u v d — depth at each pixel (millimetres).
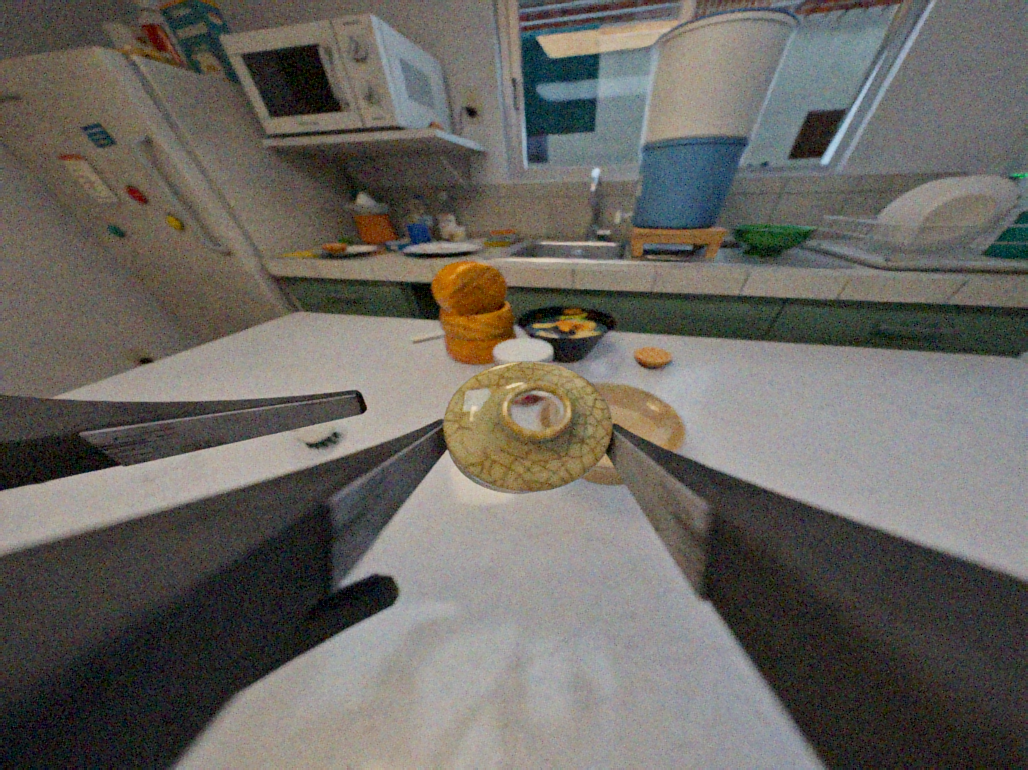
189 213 876
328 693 214
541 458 94
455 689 215
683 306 818
